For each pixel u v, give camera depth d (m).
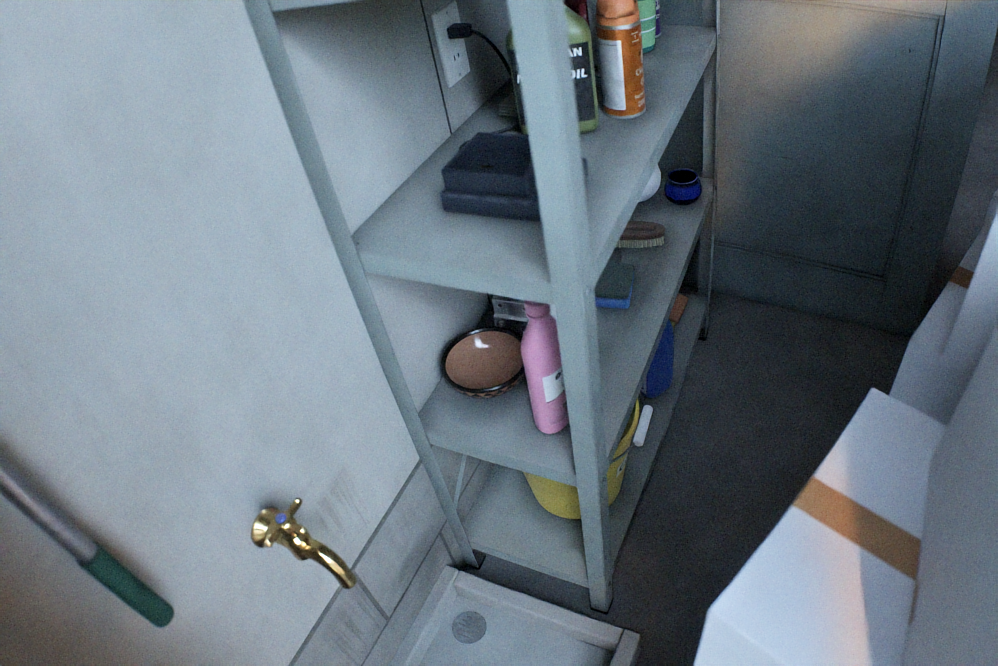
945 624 0.365
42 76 0.437
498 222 0.791
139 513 0.611
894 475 0.557
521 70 0.524
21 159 0.440
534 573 1.348
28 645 0.504
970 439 0.437
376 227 0.835
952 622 0.353
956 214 1.926
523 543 1.263
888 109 1.252
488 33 1.043
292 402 0.800
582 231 0.639
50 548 0.520
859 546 0.517
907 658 0.423
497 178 0.757
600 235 0.735
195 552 0.689
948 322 0.676
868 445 0.587
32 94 0.434
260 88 0.648
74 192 0.489
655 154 0.868
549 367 0.895
